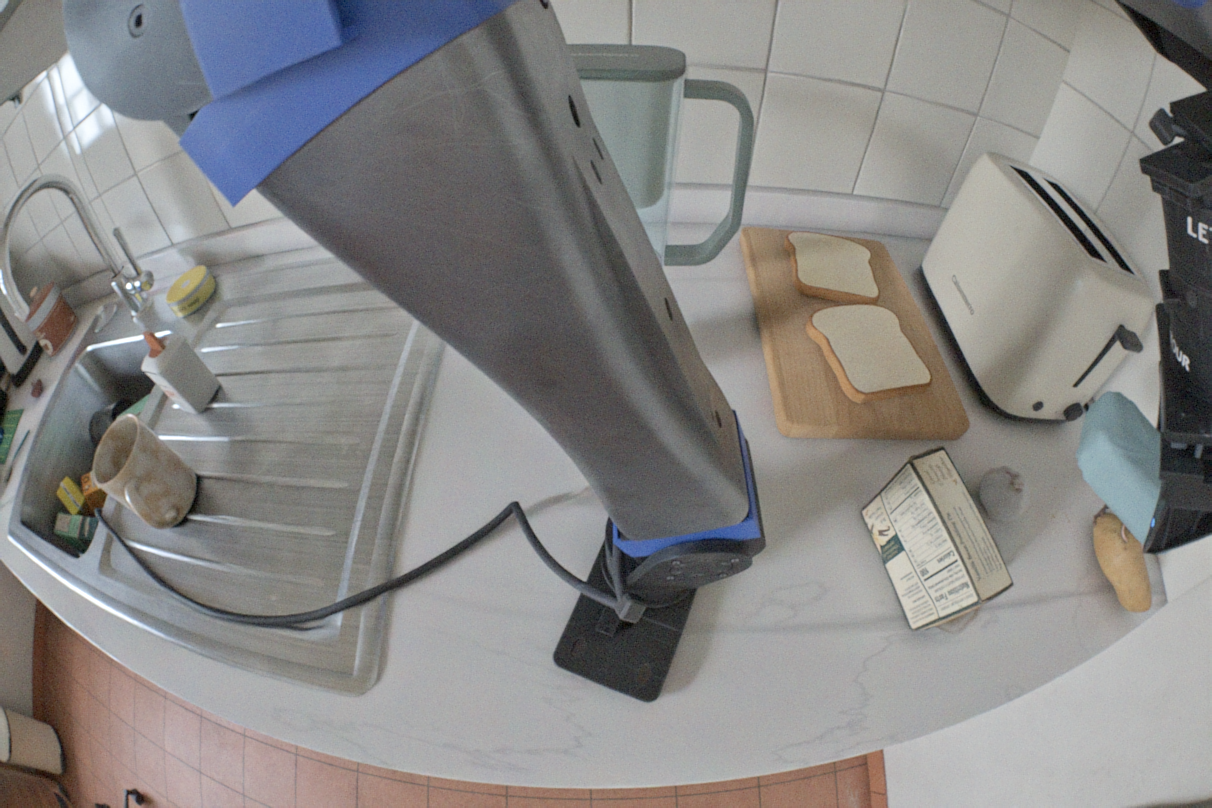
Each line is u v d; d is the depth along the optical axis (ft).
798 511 1.155
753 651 0.948
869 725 0.824
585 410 0.376
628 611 0.749
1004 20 1.078
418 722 0.832
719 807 2.742
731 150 1.705
